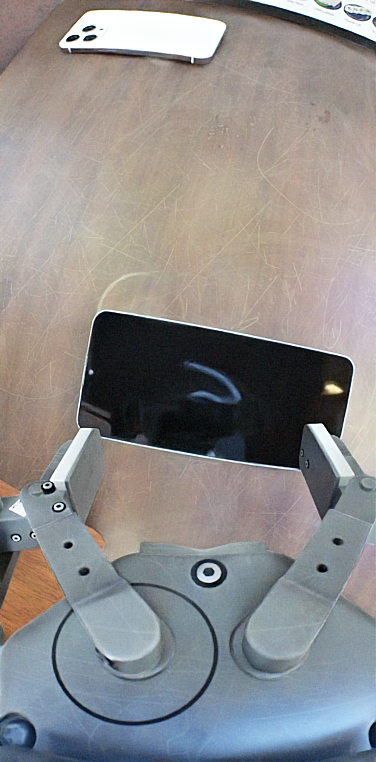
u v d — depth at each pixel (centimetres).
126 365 19.4
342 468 9.7
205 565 6.7
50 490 9.0
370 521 7.3
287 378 19.4
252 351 19.4
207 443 19.5
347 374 19.4
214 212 20.2
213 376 19.4
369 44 20.4
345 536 6.4
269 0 18.3
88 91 20.1
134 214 20.2
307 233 20.3
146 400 19.4
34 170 20.1
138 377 19.4
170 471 20.4
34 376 20.3
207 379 19.4
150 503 20.4
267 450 19.5
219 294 20.3
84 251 20.2
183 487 20.4
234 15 20.0
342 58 20.1
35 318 20.2
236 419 19.5
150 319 19.3
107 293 20.2
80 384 20.3
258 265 20.3
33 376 20.3
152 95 20.1
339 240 20.3
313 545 6.3
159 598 5.9
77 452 11.3
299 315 20.3
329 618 5.1
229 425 19.5
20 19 23.1
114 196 20.2
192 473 20.4
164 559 7.0
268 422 19.5
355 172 20.2
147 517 20.4
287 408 19.5
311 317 20.3
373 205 20.3
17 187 20.1
